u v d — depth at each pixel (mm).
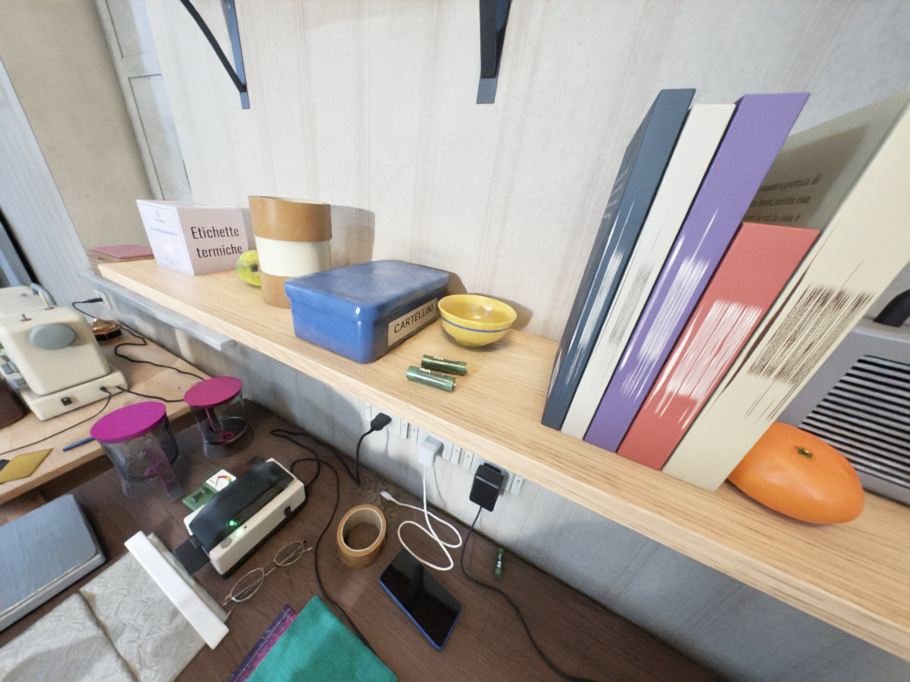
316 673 415
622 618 531
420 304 363
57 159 1067
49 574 456
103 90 1116
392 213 456
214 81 533
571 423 230
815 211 144
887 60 215
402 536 599
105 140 1156
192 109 587
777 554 165
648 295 181
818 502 167
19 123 1034
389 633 465
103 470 758
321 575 524
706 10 246
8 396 728
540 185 348
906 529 189
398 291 316
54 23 984
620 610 527
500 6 306
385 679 415
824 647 384
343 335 292
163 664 409
